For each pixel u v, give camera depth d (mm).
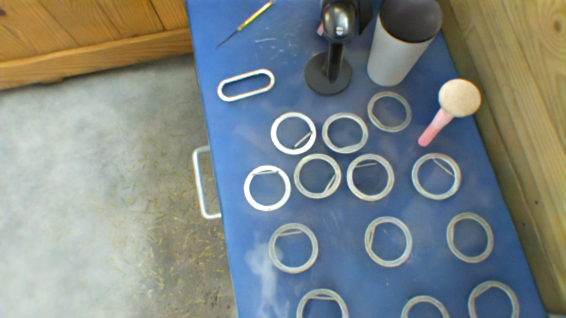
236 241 608
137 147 1117
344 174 634
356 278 590
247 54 696
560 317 697
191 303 1001
